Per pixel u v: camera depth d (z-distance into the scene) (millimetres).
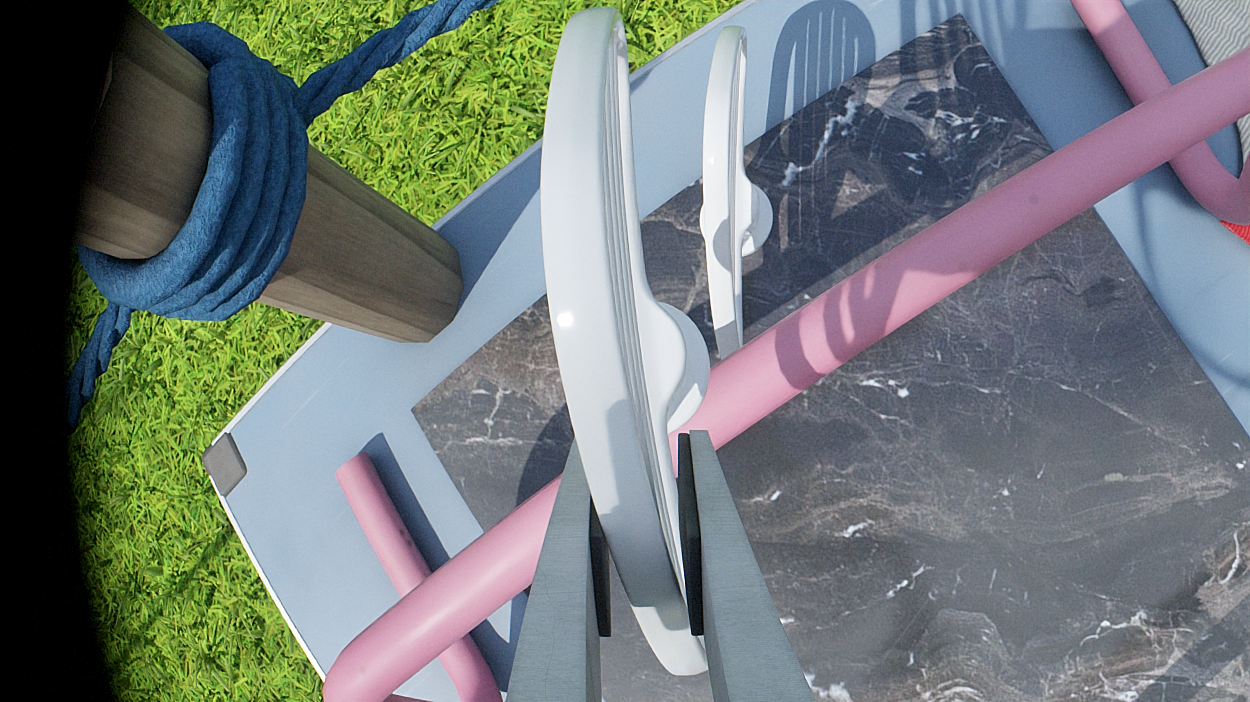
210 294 167
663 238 421
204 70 149
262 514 328
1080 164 325
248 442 327
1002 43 491
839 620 443
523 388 391
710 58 434
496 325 390
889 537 455
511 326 389
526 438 390
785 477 438
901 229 465
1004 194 317
